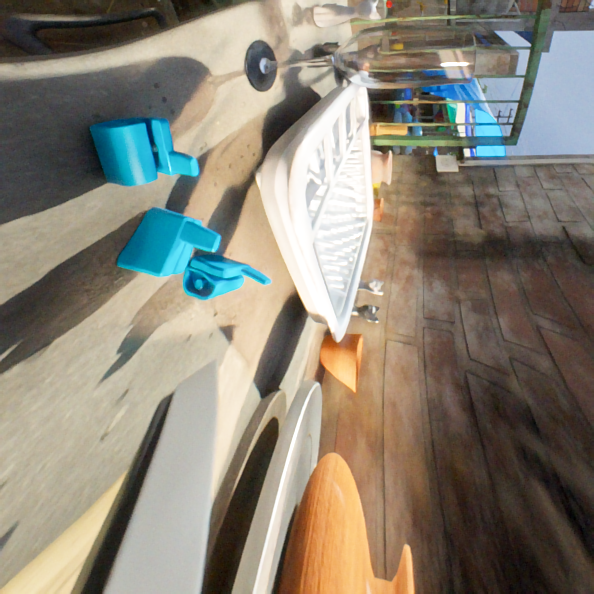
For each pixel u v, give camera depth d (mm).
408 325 456
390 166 681
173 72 144
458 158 906
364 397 378
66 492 112
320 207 234
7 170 83
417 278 550
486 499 325
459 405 363
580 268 493
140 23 736
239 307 189
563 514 323
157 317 125
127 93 114
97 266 102
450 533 316
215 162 183
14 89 83
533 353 399
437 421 354
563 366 388
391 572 312
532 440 346
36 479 104
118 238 108
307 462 215
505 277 503
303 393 213
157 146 109
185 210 149
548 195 673
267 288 236
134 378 121
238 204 207
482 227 639
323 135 228
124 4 684
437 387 376
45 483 106
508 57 1768
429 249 618
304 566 172
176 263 109
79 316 100
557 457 341
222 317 170
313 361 341
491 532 316
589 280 474
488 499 325
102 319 106
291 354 274
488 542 314
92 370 107
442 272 552
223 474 186
